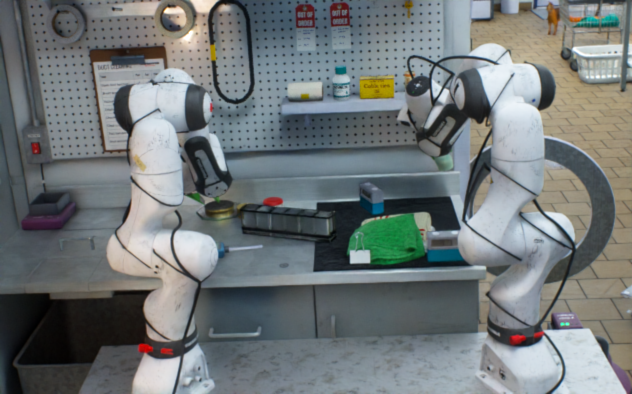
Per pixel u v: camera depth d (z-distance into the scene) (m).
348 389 2.006
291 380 2.055
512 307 1.927
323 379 2.052
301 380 2.053
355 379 2.044
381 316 2.304
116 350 2.235
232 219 2.638
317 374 2.074
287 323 2.323
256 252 2.393
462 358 2.106
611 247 4.467
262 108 2.662
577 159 3.439
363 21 2.559
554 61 8.760
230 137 2.698
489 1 11.221
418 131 2.260
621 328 3.689
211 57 2.567
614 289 4.028
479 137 6.425
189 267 1.895
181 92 1.918
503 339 1.951
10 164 2.775
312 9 2.542
